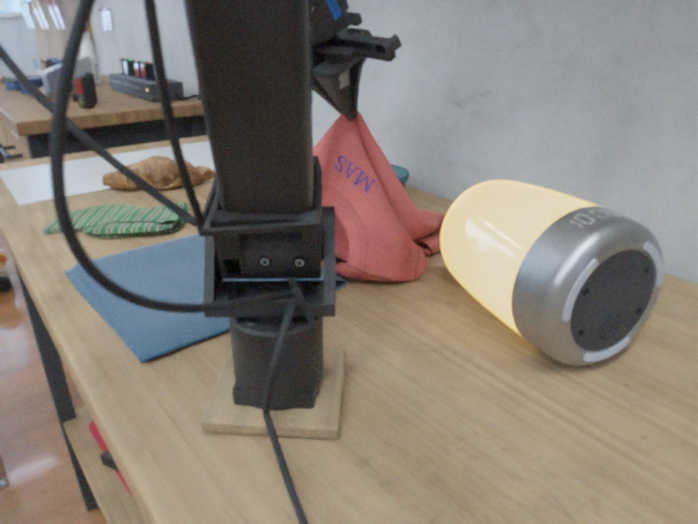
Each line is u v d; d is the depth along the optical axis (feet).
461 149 2.499
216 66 0.753
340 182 1.781
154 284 1.659
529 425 1.133
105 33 6.228
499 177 2.371
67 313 1.523
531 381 1.274
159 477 0.983
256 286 1.154
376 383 1.260
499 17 2.162
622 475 1.002
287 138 0.851
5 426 4.926
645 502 0.942
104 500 3.115
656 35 1.718
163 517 0.901
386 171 1.823
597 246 1.146
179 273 1.736
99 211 2.247
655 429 1.120
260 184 0.920
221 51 0.736
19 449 4.665
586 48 1.916
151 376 1.264
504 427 1.127
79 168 2.984
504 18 2.145
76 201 2.455
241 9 0.693
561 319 1.179
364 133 1.801
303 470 1.009
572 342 1.223
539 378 1.285
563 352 1.231
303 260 1.043
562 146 2.095
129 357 1.333
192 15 0.699
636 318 1.290
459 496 0.958
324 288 1.059
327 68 1.544
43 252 1.915
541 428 1.124
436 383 1.264
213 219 0.959
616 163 1.941
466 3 2.267
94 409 1.166
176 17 4.566
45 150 3.710
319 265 1.059
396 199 1.832
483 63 2.282
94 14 6.400
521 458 1.045
